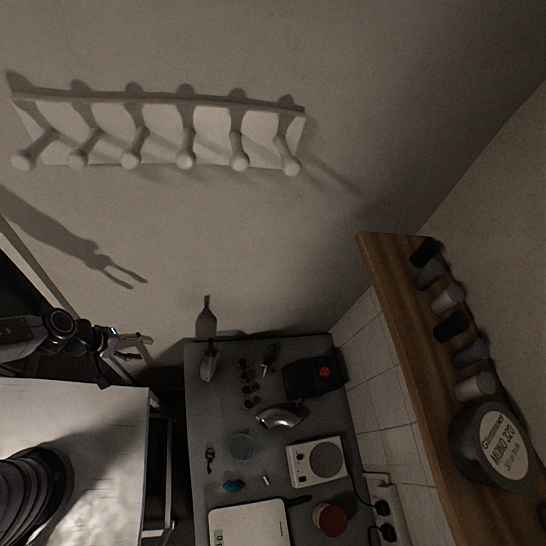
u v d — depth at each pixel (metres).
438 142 0.409
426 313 0.448
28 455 0.571
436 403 0.359
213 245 0.556
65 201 0.391
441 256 0.544
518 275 0.381
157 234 0.501
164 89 0.290
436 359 0.401
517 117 0.364
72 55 0.237
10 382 0.678
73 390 0.718
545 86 0.330
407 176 0.470
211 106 0.305
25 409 0.653
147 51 0.249
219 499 0.677
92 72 0.254
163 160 0.355
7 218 0.388
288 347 0.992
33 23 0.215
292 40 0.265
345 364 0.948
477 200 0.453
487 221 0.436
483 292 0.449
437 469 0.309
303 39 0.266
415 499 0.566
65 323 0.376
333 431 0.856
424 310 0.451
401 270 0.490
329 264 0.682
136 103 0.281
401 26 0.260
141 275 0.598
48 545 0.529
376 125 0.376
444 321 0.409
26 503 0.456
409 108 0.354
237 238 0.550
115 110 0.280
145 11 0.220
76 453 0.632
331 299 0.852
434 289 0.484
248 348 0.958
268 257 0.619
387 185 0.485
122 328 0.808
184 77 0.283
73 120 0.276
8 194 0.353
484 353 0.360
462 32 0.270
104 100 0.273
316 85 0.316
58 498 0.543
